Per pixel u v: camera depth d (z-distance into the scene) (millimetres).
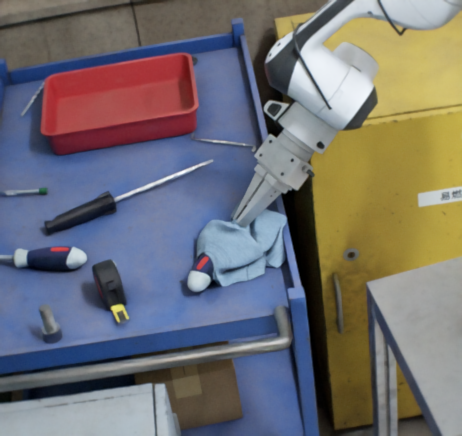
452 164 2212
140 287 1887
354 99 1728
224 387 2051
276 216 1922
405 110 2154
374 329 2041
